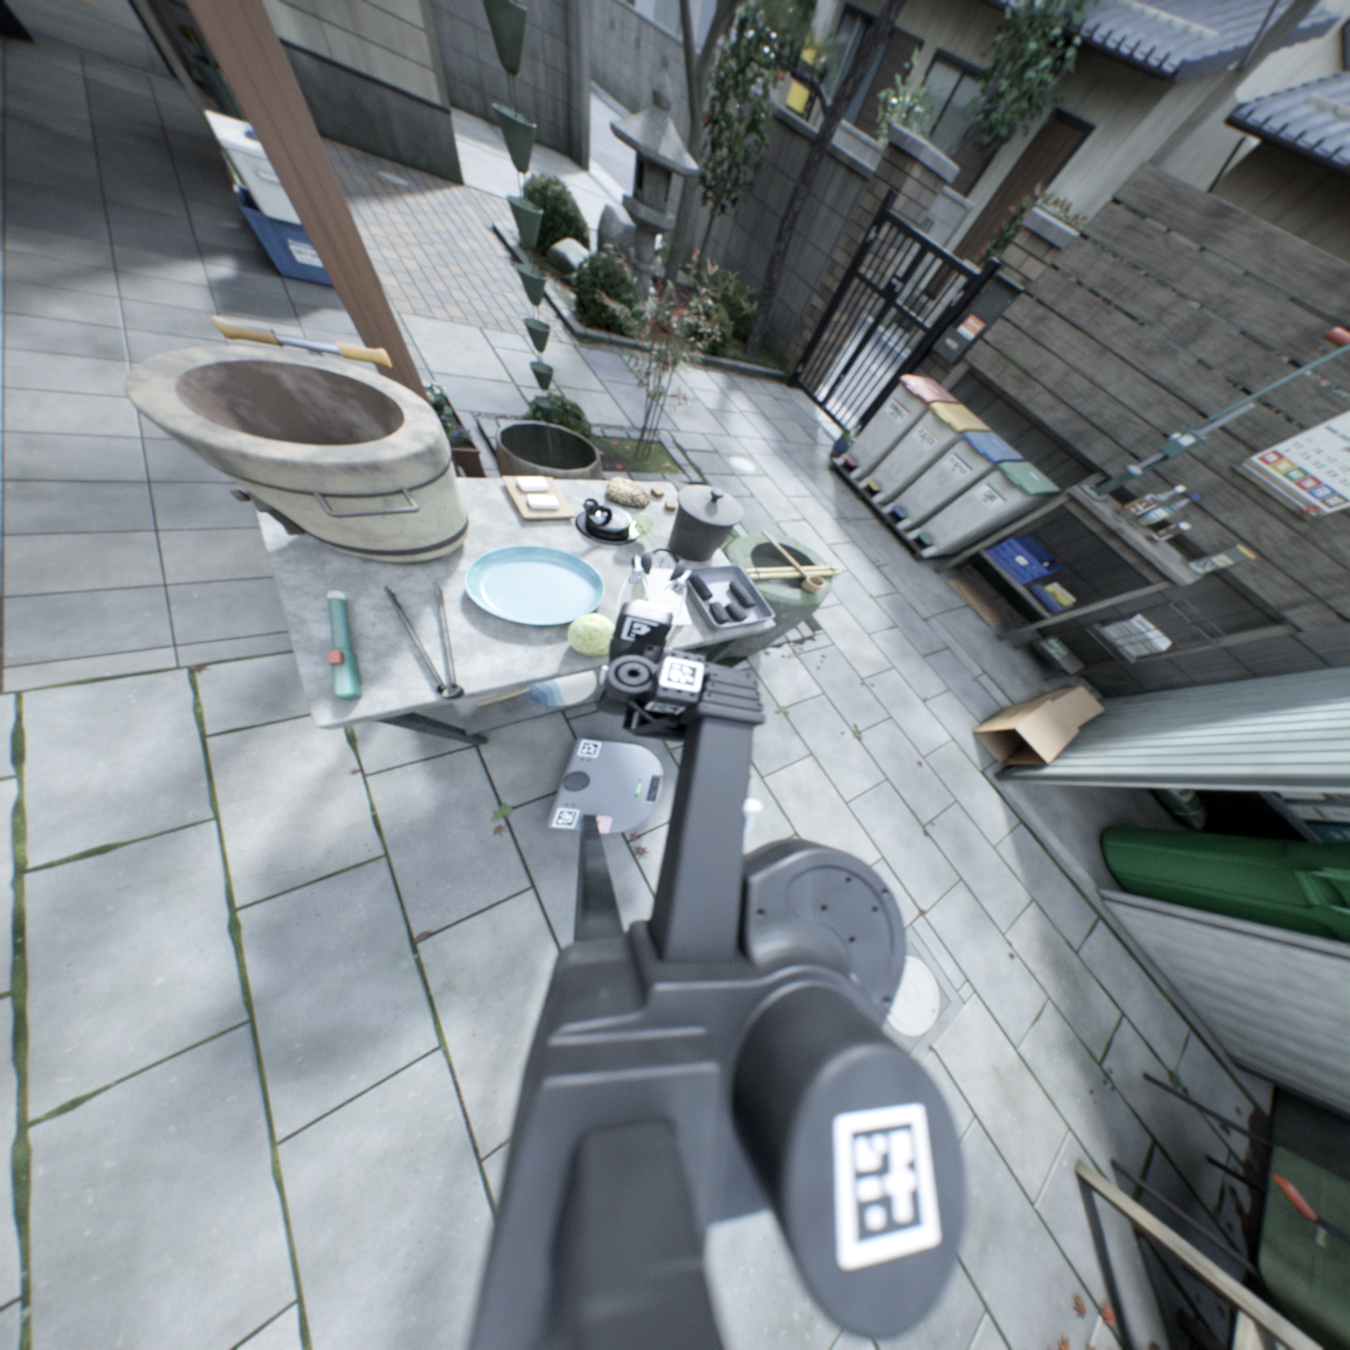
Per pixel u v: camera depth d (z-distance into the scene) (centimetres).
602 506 67.6
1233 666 189.2
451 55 376.8
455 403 172.7
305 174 63.2
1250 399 138.0
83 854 73.0
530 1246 10.1
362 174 254.9
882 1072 12.7
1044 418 197.1
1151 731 156.8
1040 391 194.2
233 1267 58.2
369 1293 60.8
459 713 87.9
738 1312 72.1
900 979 20.3
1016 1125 103.5
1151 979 143.1
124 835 76.1
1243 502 157.6
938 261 642.1
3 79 179.8
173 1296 55.7
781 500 226.3
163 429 32.8
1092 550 215.1
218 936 73.6
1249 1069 132.4
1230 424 152.8
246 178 146.1
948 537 224.1
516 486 70.1
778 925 19.5
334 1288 60.0
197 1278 56.9
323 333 166.4
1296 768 102.0
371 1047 73.2
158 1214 58.3
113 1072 62.9
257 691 95.0
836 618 187.4
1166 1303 94.9
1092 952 139.8
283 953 75.3
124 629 92.3
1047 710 175.0
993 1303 84.4
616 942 20.6
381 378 43.7
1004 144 533.2
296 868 81.8
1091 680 240.3
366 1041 73.3
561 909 93.7
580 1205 9.6
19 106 173.8
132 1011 66.3
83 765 78.9
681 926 18.0
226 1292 57.1
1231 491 159.0
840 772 142.2
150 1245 56.9
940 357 229.6
